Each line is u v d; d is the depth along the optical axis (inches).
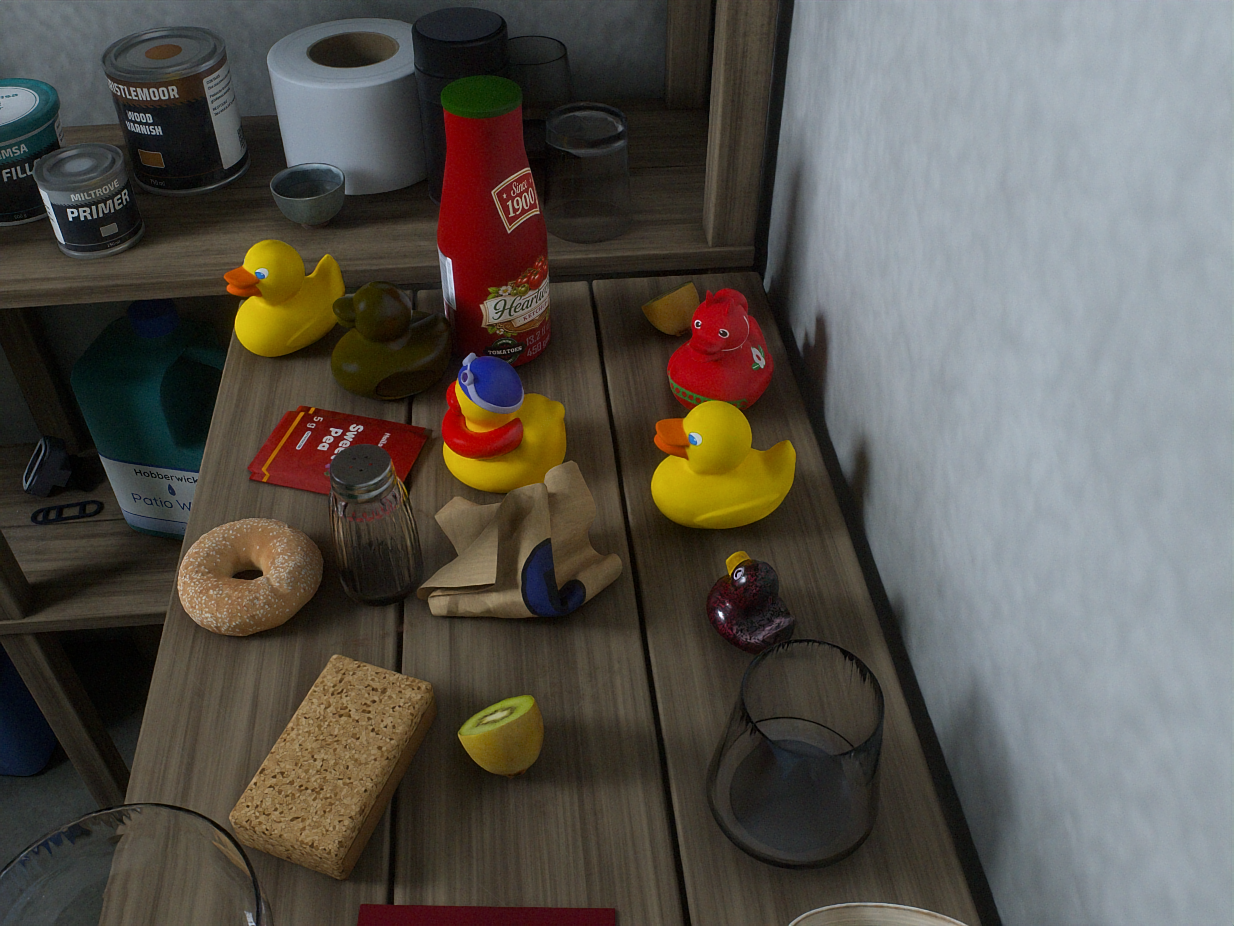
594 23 44.86
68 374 53.71
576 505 27.88
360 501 25.18
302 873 22.41
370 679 24.48
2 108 38.13
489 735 23.05
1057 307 18.21
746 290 37.22
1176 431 15.05
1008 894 21.61
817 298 32.80
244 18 43.24
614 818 23.39
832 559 28.64
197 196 40.70
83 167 36.78
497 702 25.46
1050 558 19.05
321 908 21.88
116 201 37.04
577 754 24.50
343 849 21.77
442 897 22.10
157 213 39.84
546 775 24.11
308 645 26.55
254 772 24.06
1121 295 16.22
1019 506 20.15
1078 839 18.58
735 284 37.47
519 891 22.21
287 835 21.79
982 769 22.59
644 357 34.59
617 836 23.09
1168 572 15.46
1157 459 15.56
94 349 45.99
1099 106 16.42
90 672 65.57
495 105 29.00
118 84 38.08
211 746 24.51
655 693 25.79
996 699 21.70
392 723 23.67
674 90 45.41
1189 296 14.54
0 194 38.28
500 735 23.04
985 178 20.63
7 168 37.74
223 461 31.11
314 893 22.10
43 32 42.71
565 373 34.03
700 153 43.21
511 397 28.95
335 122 38.82
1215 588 14.38
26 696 58.30
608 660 26.33
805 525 29.50
